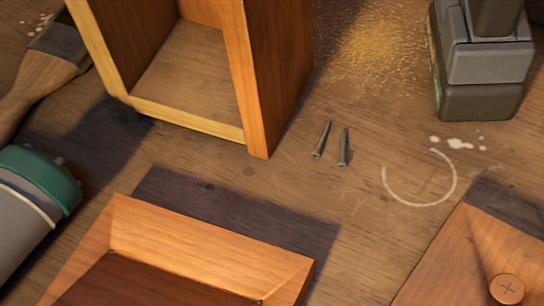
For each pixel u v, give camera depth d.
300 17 0.490
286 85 0.503
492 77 0.501
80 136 0.515
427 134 0.538
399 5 0.609
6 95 0.513
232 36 0.405
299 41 0.504
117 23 0.460
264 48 0.434
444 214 0.500
